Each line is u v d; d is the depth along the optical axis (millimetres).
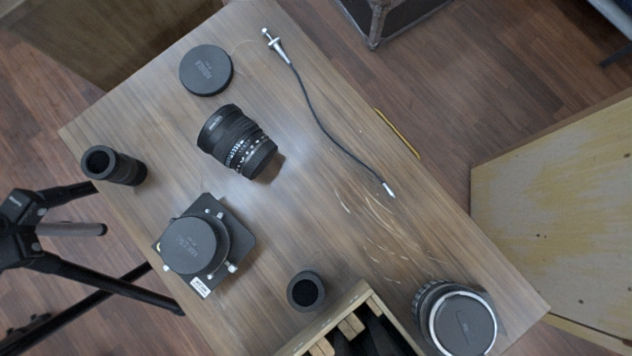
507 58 1329
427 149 1281
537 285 784
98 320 1219
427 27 1360
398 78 1329
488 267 440
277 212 460
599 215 616
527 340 1166
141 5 672
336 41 1362
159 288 1230
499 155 1013
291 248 452
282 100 485
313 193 462
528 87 1308
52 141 1331
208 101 488
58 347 1209
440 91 1316
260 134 425
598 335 599
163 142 480
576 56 1322
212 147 415
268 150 417
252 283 446
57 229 690
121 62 750
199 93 480
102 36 669
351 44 1358
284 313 439
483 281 438
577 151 685
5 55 1396
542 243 776
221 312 441
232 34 503
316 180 465
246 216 460
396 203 457
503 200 970
